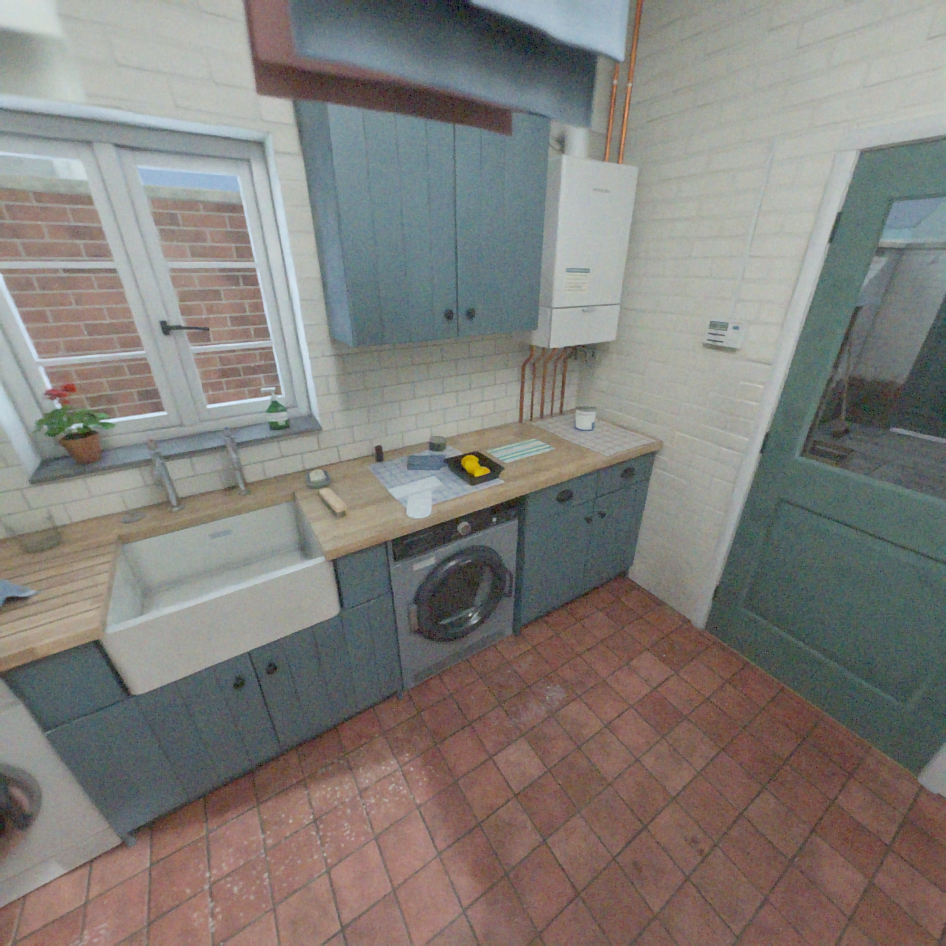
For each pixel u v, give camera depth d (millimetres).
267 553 1671
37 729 1102
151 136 1303
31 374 1369
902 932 1199
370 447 1930
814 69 1338
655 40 1708
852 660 1648
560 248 1738
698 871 1319
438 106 618
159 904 1248
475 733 1705
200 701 1286
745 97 1505
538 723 1743
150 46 1139
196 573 1551
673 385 2003
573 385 2497
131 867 1324
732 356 1749
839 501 1556
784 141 1442
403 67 458
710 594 2089
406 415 1970
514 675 1944
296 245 1489
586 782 1544
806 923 1215
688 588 2204
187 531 1483
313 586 1335
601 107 1931
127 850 1362
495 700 1832
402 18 443
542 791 1517
